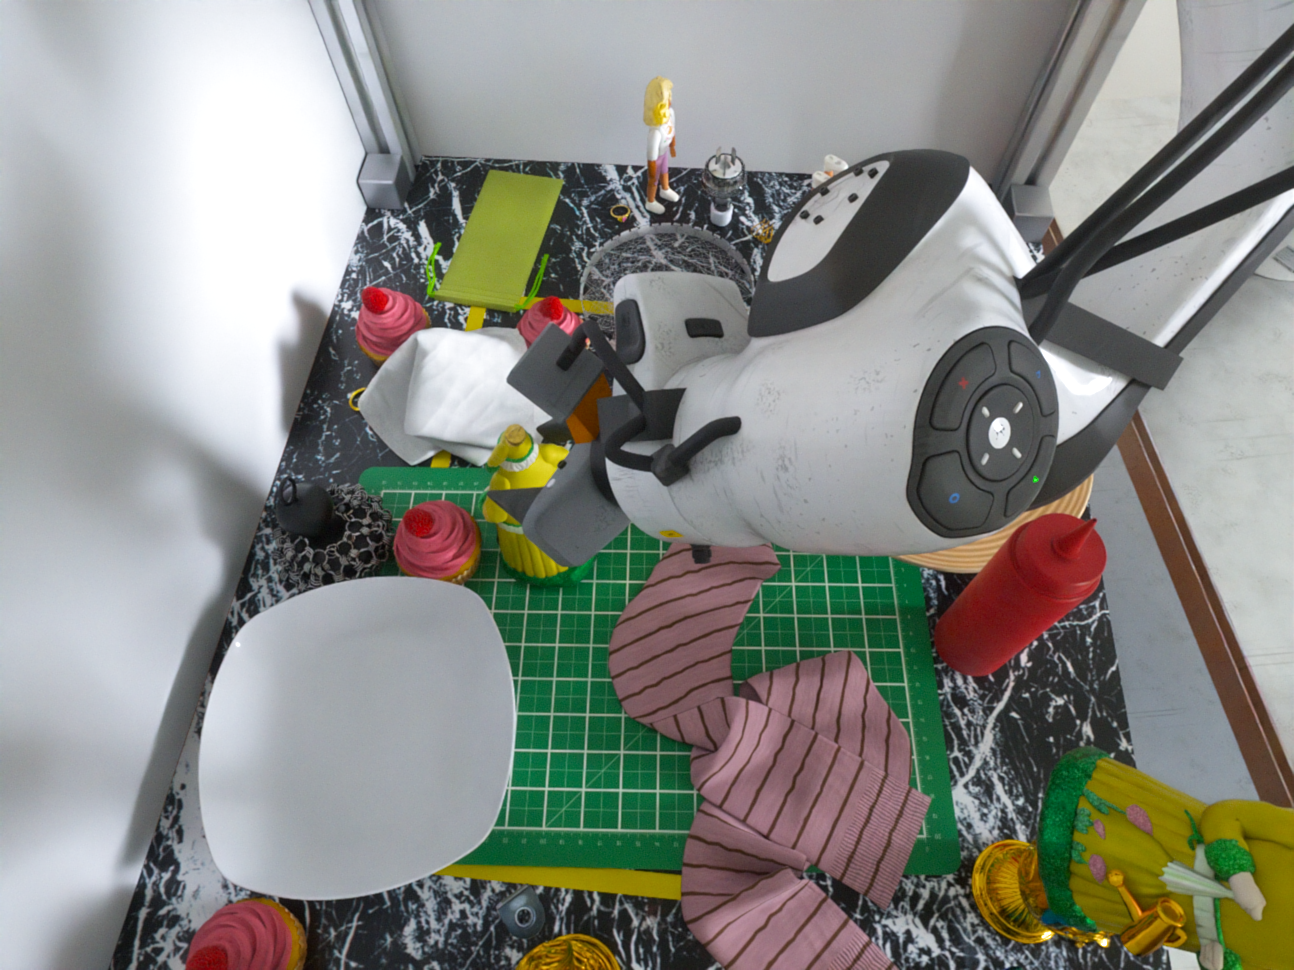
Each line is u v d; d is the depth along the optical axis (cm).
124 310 49.6
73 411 46.1
